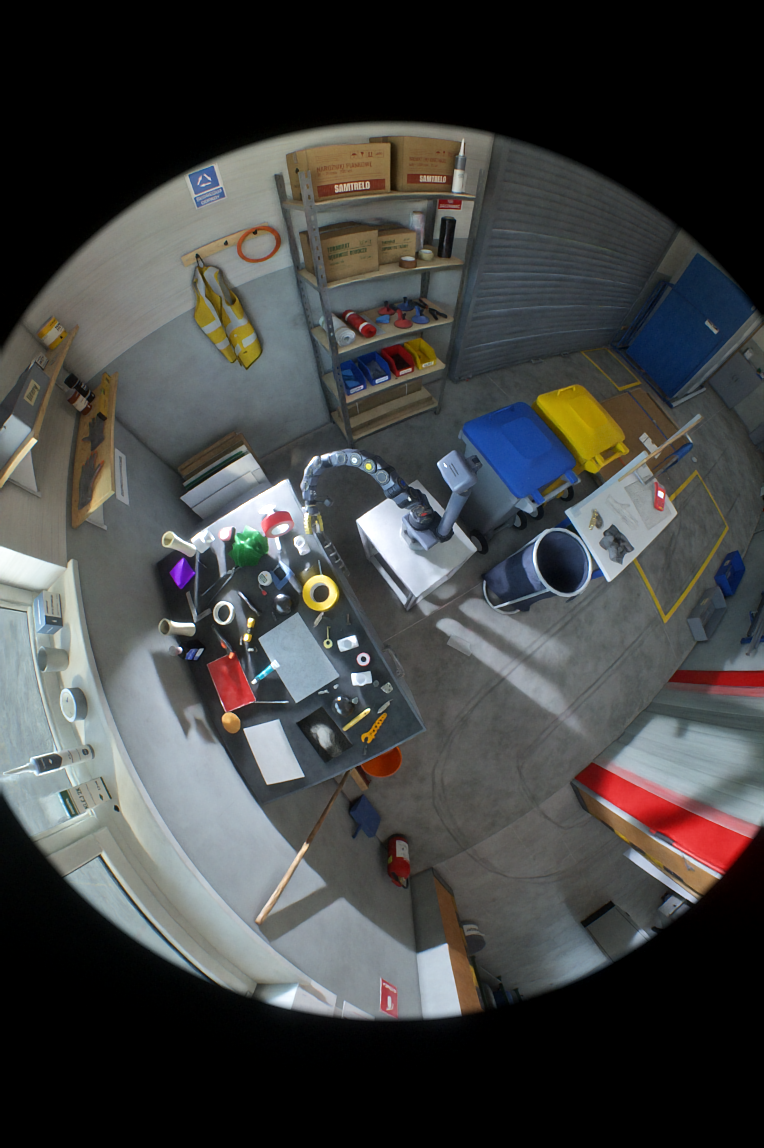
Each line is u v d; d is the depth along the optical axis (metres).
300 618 1.124
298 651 1.095
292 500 1.242
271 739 1.009
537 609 2.057
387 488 0.952
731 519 2.312
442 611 2.053
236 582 1.157
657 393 2.736
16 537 0.422
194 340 1.120
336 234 0.781
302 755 1.000
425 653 1.986
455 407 2.479
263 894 0.581
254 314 1.191
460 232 1.108
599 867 1.471
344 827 1.409
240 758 0.986
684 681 1.687
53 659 0.493
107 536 0.895
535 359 2.702
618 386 2.701
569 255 1.364
